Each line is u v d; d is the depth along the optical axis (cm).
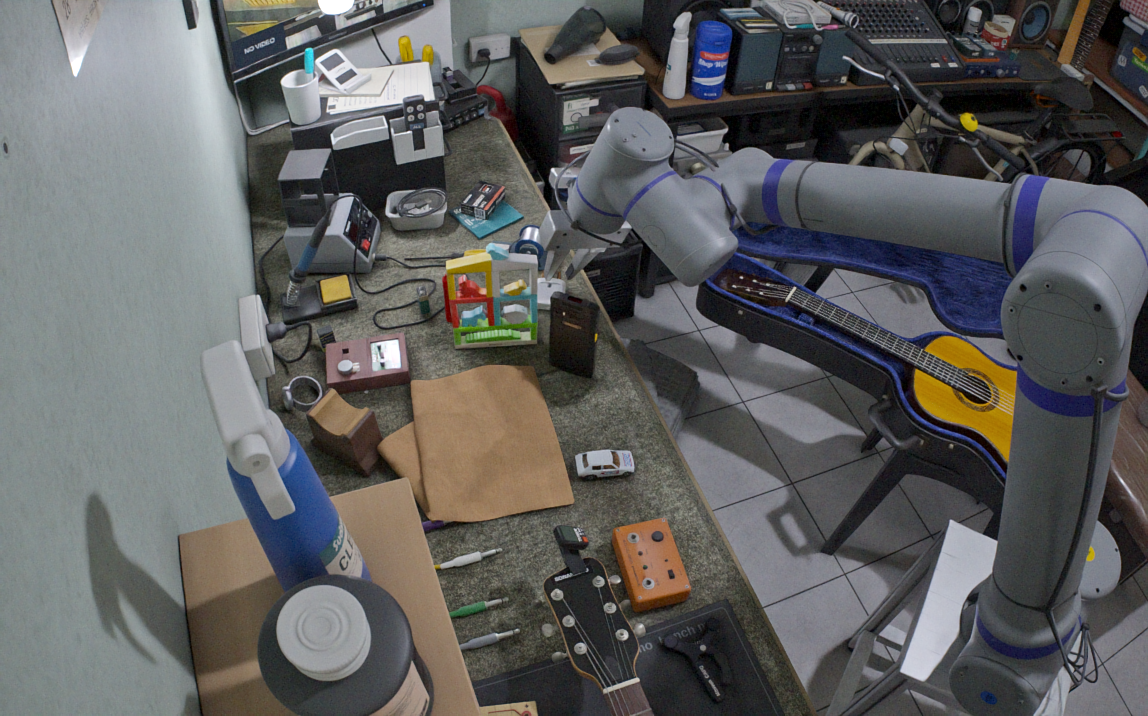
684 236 104.6
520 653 100.0
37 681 25.5
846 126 251.3
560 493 115.4
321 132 139.1
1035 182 77.7
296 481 39.3
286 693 37.8
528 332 135.5
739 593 106.7
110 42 57.9
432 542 110.2
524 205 160.0
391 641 40.2
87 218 47.9
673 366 225.2
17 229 34.6
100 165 52.6
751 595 106.6
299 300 138.1
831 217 100.0
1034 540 79.6
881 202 93.0
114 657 34.9
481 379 126.5
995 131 207.9
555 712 94.6
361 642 37.8
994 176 228.3
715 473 214.7
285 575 44.8
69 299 41.9
